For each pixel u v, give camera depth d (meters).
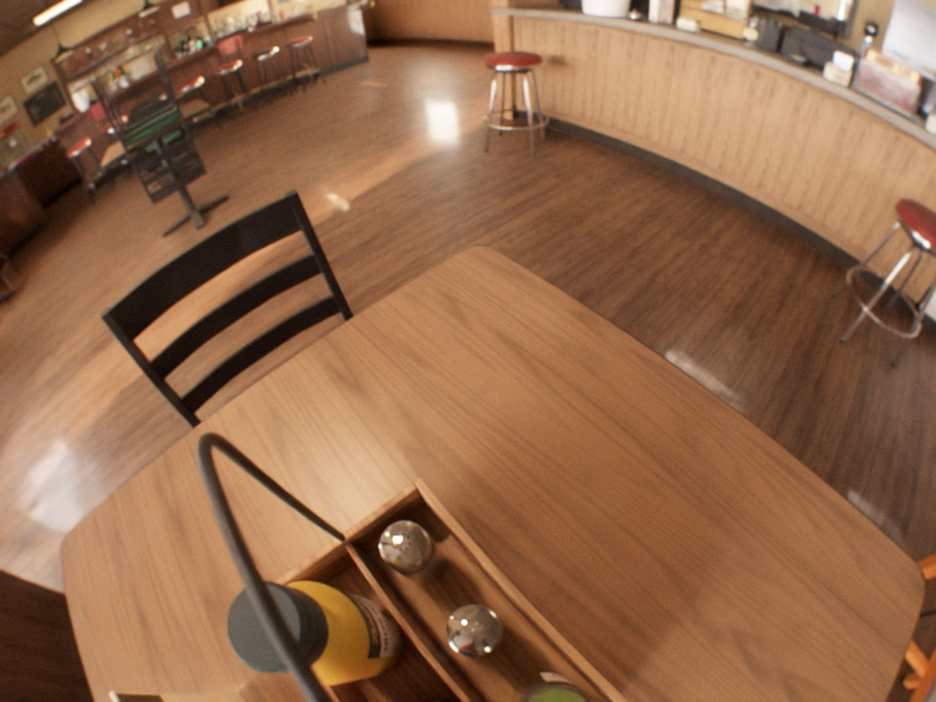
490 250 0.580
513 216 1.967
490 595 0.295
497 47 2.508
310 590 0.188
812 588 0.260
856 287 1.544
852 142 1.246
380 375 0.452
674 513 0.330
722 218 1.915
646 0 1.893
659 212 1.951
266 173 2.707
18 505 1.058
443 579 0.306
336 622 0.177
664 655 0.254
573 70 2.262
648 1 1.909
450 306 0.513
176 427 1.309
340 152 2.759
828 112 1.261
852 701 0.181
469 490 0.363
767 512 0.315
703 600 0.277
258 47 4.203
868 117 1.104
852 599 0.242
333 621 0.176
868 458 1.009
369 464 0.385
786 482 0.330
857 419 1.109
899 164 1.097
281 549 0.332
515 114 2.892
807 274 1.612
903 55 1.456
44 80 3.186
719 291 1.557
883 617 0.219
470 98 3.388
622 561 0.309
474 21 5.176
